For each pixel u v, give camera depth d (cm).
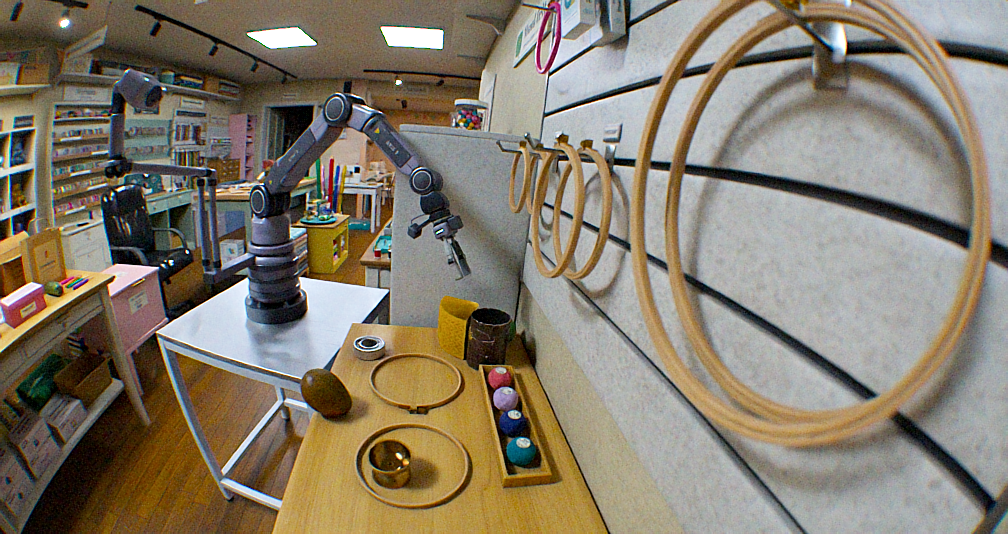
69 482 47.6
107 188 204.5
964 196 5.5
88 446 71.3
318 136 72.6
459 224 70.9
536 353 78.4
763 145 20.3
